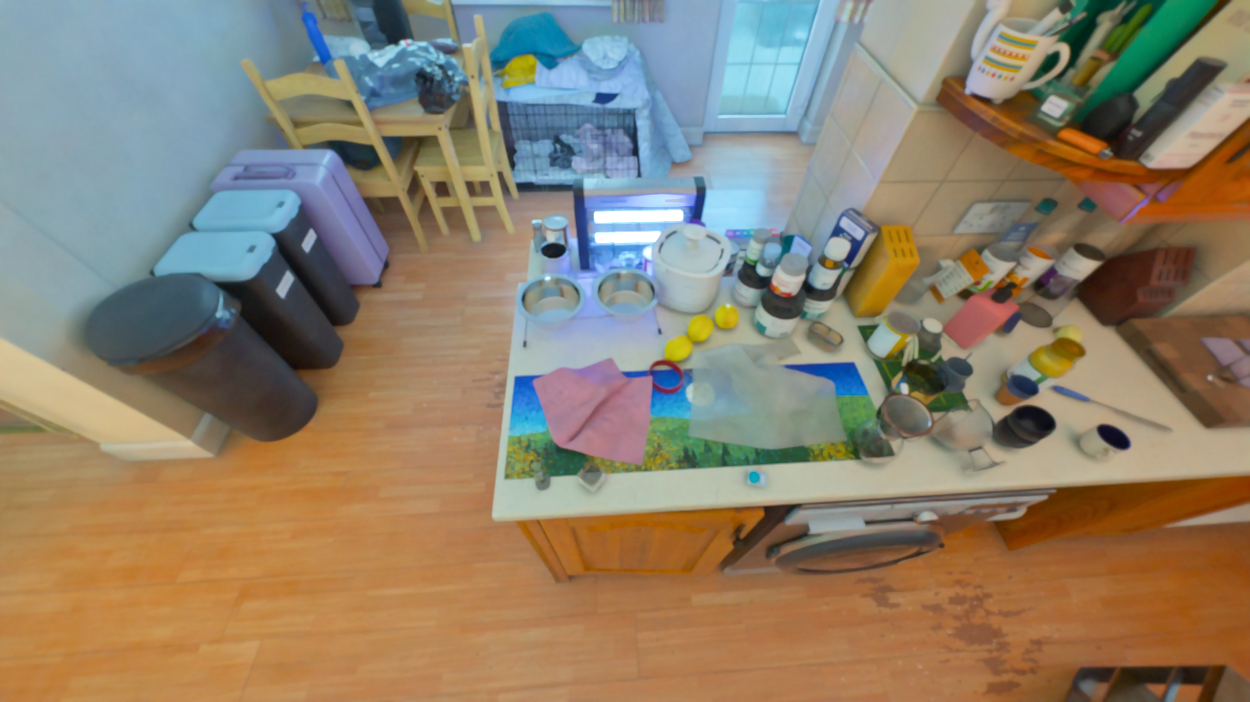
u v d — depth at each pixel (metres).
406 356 2.171
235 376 1.573
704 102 3.175
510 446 0.923
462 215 2.833
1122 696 1.314
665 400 0.999
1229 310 1.144
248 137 2.154
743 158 3.324
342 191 2.053
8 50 1.281
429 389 2.064
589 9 2.684
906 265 1.015
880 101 0.963
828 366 1.067
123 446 1.729
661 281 1.097
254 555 1.627
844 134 1.110
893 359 1.082
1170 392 1.049
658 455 0.920
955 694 1.438
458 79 2.255
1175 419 1.006
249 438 1.897
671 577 1.620
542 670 1.447
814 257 1.289
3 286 1.220
